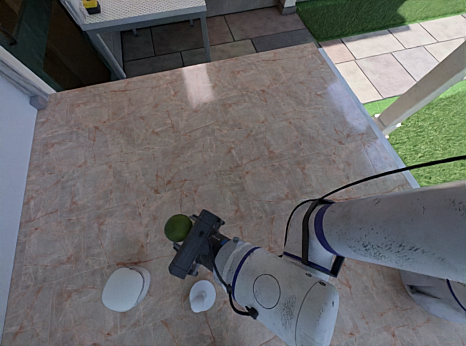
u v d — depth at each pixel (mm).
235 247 337
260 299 265
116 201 611
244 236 570
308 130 719
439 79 1066
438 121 1774
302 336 223
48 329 482
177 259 319
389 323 487
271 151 683
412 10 2372
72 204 608
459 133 1689
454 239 153
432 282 459
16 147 635
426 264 181
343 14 2364
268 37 2234
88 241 564
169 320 489
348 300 506
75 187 630
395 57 2103
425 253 176
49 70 1430
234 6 2360
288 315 238
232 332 480
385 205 222
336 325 485
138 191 625
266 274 280
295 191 625
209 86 806
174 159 671
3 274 511
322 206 365
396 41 2208
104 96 784
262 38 2227
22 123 679
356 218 255
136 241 564
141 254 550
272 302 254
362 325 485
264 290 267
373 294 512
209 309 498
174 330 481
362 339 474
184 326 484
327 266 365
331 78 825
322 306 229
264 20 2363
